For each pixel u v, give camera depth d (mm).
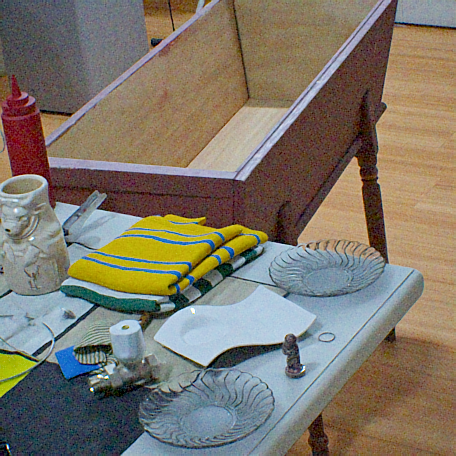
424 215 3416
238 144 2710
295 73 2876
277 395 1443
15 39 4248
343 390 2742
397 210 3456
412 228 3358
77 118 2272
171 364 1519
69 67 4194
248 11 2877
